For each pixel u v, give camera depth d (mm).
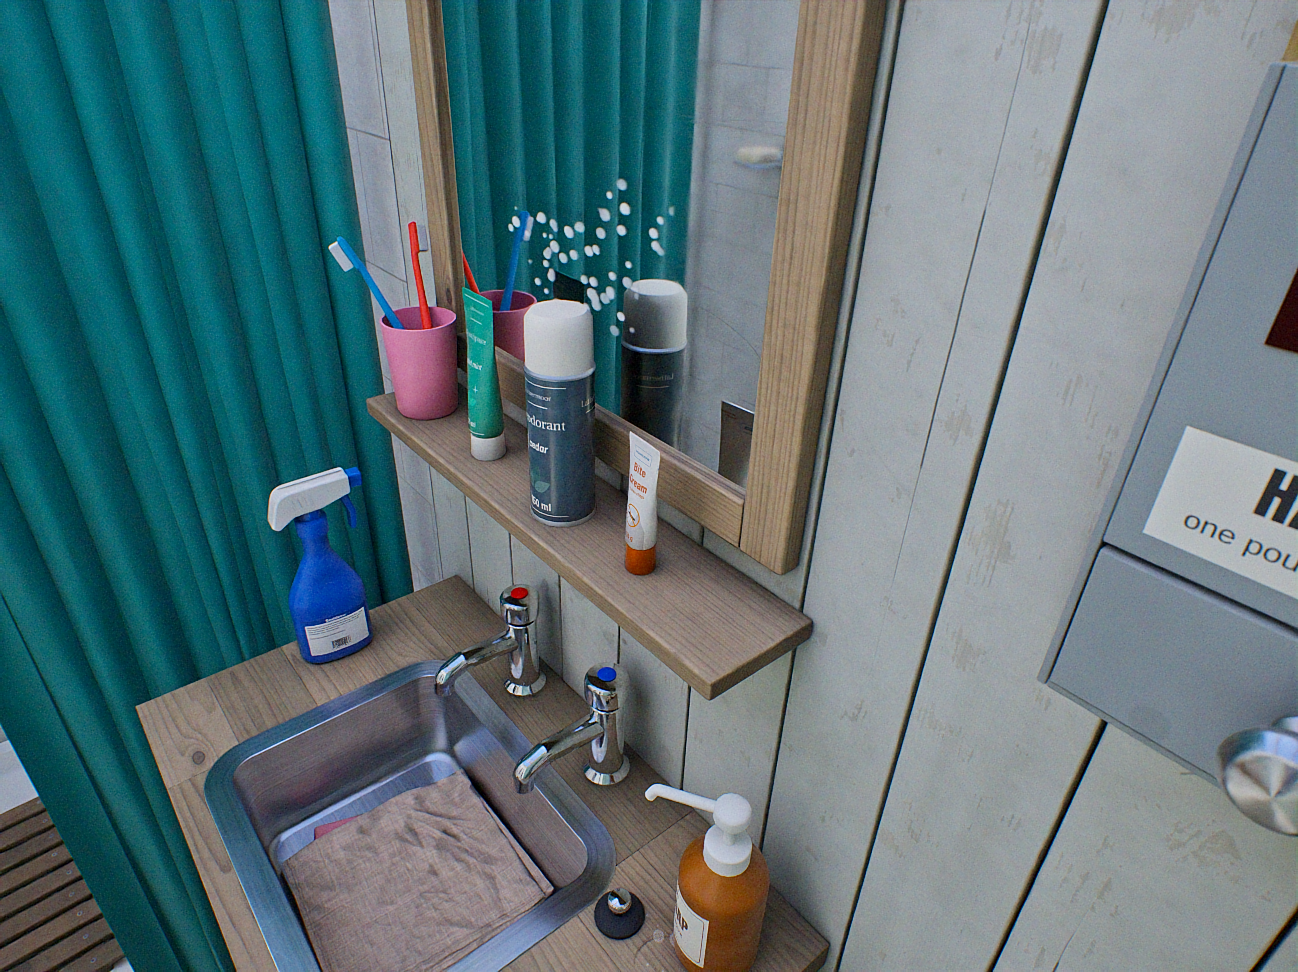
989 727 469
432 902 797
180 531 908
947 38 367
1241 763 238
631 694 799
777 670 607
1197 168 309
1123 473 271
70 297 762
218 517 920
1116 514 277
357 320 931
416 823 862
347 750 881
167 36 718
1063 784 442
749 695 645
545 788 784
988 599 443
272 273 852
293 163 826
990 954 525
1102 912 448
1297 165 212
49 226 728
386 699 890
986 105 363
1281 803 232
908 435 450
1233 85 293
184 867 1086
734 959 614
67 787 975
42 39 665
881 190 416
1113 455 367
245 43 761
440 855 837
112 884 1068
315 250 879
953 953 552
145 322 800
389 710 898
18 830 1560
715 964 615
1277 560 243
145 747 978
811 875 655
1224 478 248
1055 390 378
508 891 811
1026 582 421
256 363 891
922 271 413
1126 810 417
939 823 525
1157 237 326
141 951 1140
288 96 801
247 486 937
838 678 557
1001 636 443
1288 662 248
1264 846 368
